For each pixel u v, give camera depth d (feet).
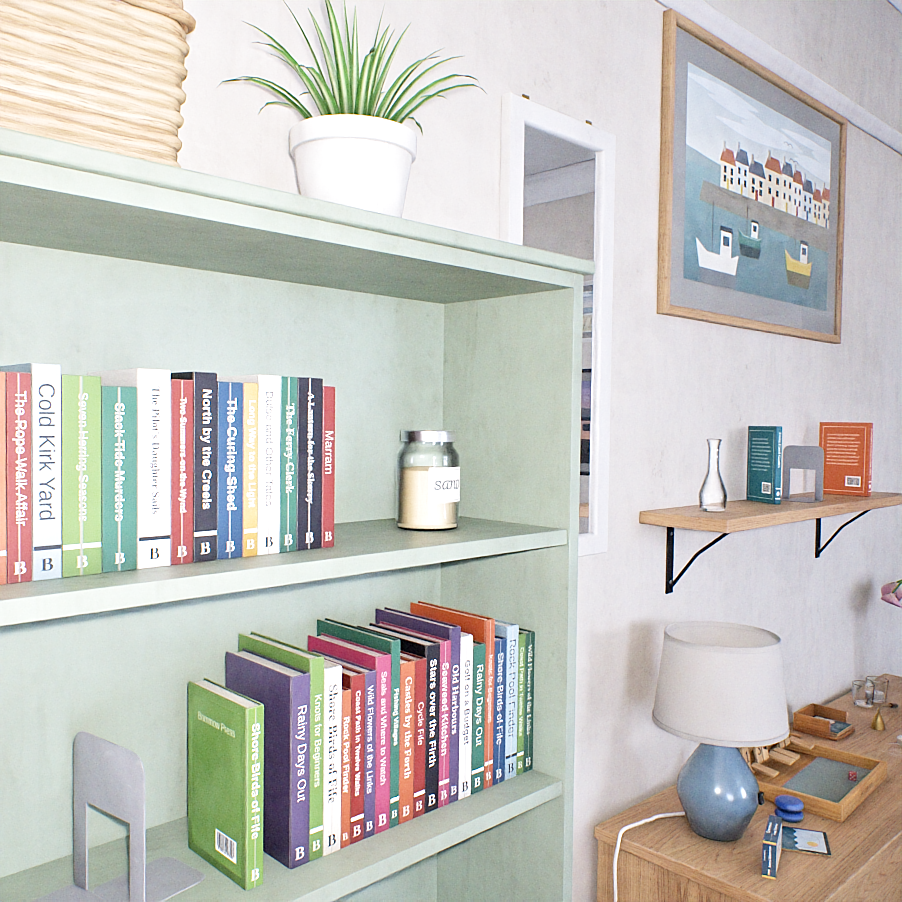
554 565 3.878
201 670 3.498
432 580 4.374
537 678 3.960
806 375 7.618
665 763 6.225
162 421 2.721
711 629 5.795
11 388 2.410
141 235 2.795
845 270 8.123
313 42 3.918
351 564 2.991
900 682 8.681
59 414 2.502
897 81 8.861
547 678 3.918
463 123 4.592
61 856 3.136
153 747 3.366
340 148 3.167
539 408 3.925
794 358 7.441
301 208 2.735
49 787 3.098
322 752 3.140
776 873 4.940
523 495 4.002
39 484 2.471
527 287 3.778
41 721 3.070
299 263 3.264
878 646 9.061
